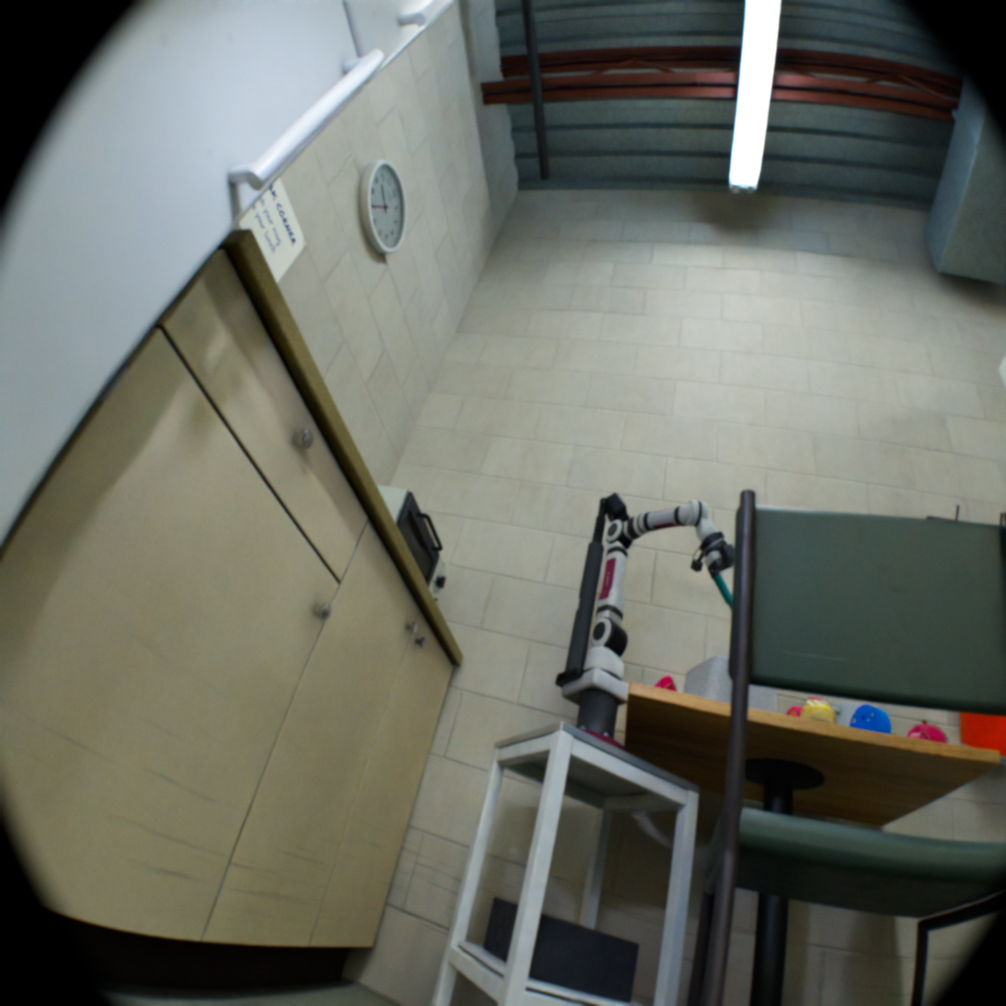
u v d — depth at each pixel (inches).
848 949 48.80
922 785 41.75
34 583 19.54
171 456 26.08
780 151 114.92
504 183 129.23
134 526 24.33
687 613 71.36
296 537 36.78
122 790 24.43
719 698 51.13
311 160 62.70
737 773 23.54
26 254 14.35
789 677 25.43
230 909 32.72
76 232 16.07
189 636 28.35
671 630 70.49
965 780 38.75
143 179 18.30
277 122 24.61
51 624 20.43
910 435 80.21
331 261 69.57
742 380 91.65
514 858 59.32
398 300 87.72
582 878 57.18
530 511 84.21
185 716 28.43
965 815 52.51
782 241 111.25
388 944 56.28
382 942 56.46
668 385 93.71
